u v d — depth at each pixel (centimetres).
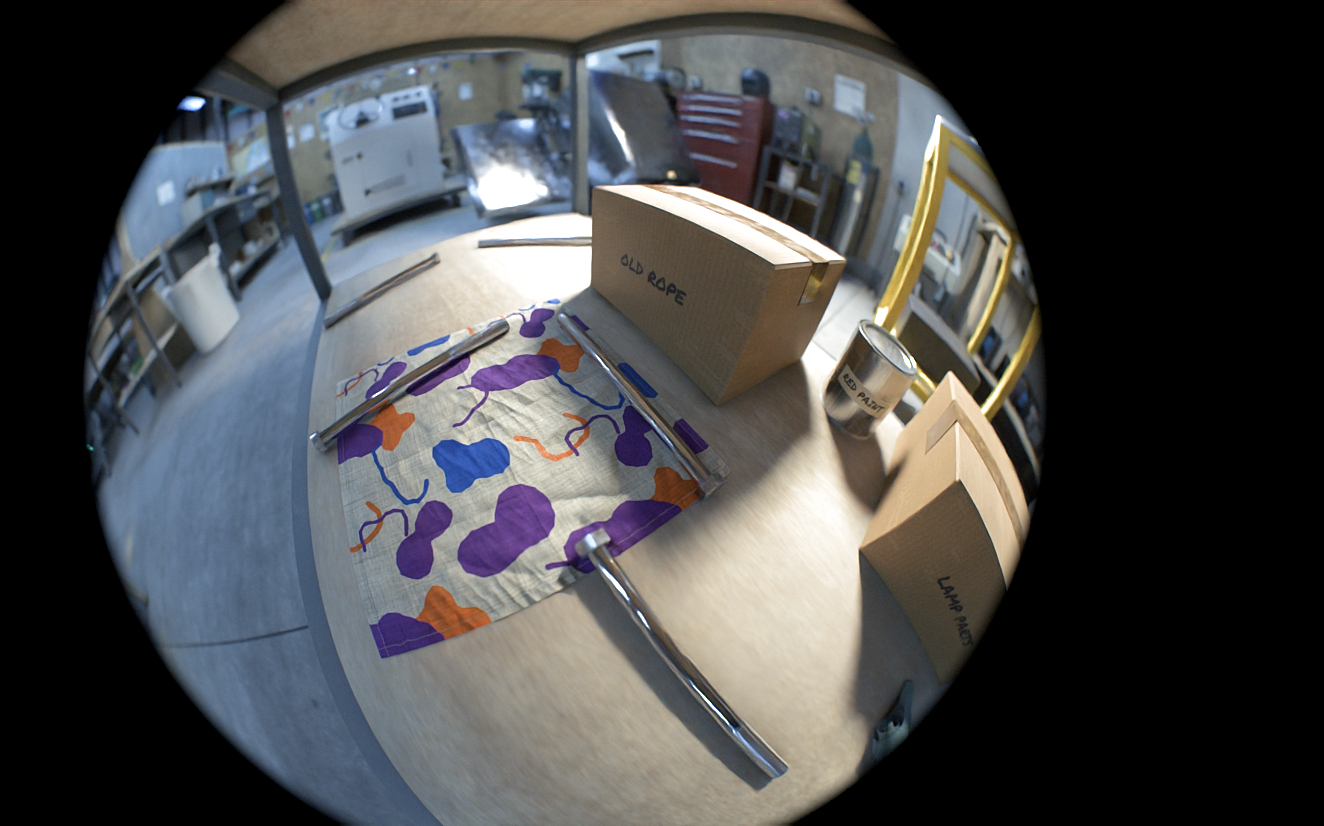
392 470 26.4
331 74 22.6
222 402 62.7
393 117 126.2
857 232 113.2
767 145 115.4
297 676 19.9
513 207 131.8
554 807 6.4
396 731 10.1
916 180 51.8
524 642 16.9
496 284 51.1
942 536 8.4
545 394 32.9
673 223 26.9
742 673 13.5
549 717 12.8
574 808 6.3
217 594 23.0
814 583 17.1
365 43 18.8
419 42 27.5
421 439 29.0
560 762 9.9
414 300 49.3
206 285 75.5
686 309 30.6
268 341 86.0
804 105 88.6
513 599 19.1
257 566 31.7
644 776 8.3
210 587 23.1
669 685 14.0
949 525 7.8
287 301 111.6
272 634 23.7
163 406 62.1
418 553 21.2
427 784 6.7
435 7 15.4
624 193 33.4
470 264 58.4
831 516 21.1
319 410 32.0
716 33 20.6
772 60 78.5
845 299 100.4
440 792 6.3
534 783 8.3
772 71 86.4
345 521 22.4
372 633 15.8
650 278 34.2
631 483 25.6
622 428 29.7
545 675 15.2
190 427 53.8
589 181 131.9
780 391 32.6
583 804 6.6
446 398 32.8
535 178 132.2
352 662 13.6
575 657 16.2
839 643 12.3
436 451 28.1
